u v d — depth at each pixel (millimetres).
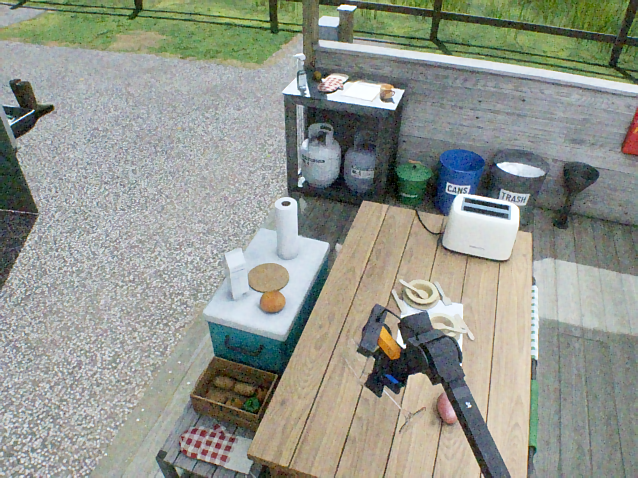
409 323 1001
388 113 3137
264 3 7910
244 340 1976
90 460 2138
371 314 1046
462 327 1664
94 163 4081
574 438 2255
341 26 3558
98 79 5483
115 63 5868
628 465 2150
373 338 998
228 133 4517
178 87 5308
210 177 3941
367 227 2091
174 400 2392
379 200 3706
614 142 3217
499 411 1429
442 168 3405
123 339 2675
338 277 1852
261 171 4024
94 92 5203
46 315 2791
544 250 3309
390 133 3221
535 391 1562
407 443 1350
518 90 3219
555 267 3182
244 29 6916
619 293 3000
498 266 1915
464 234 1895
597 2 7713
